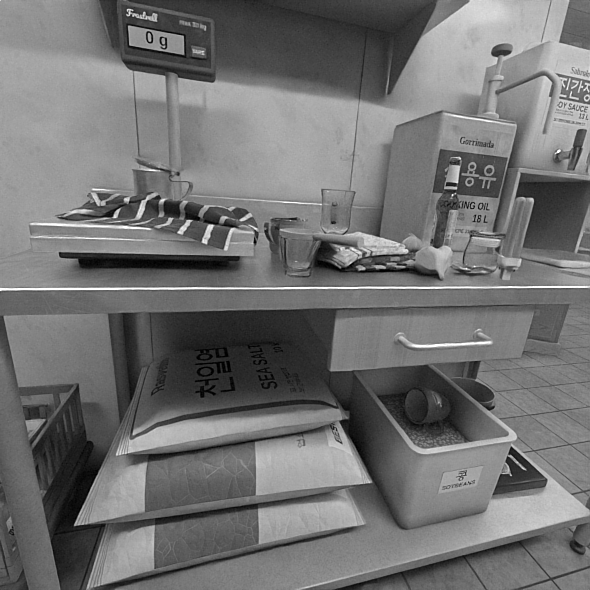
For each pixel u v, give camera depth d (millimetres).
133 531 685
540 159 909
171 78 719
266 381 758
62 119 838
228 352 888
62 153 859
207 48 705
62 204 892
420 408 1080
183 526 700
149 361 1084
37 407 950
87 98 838
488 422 921
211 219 536
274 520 750
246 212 655
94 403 1079
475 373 1225
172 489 654
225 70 897
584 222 985
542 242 1108
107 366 1054
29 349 979
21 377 997
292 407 724
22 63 787
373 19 901
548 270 752
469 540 841
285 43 914
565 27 2999
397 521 864
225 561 752
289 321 1172
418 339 565
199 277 478
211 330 1107
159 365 812
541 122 875
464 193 880
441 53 1030
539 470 1085
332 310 560
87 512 632
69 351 1010
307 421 733
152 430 636
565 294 607
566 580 916
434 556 801
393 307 536
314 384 767
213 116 922
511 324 611
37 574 528
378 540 824
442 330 573
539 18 1077
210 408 674
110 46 819
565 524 917
